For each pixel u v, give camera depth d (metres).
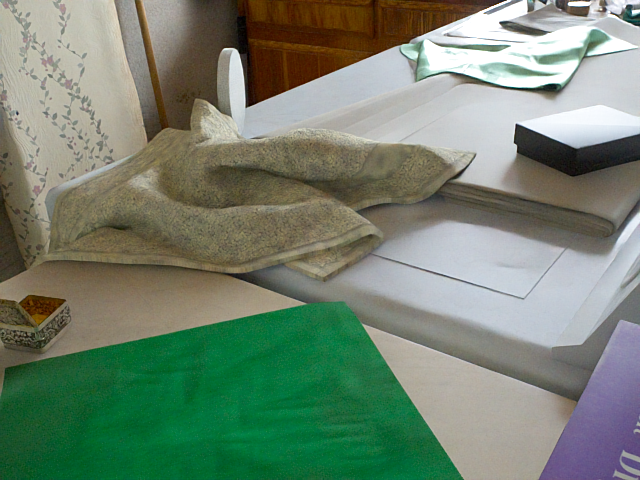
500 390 0.384
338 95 0.896
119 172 0.673
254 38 2.315
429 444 0.349
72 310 0.478
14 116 1.679
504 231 0.546
